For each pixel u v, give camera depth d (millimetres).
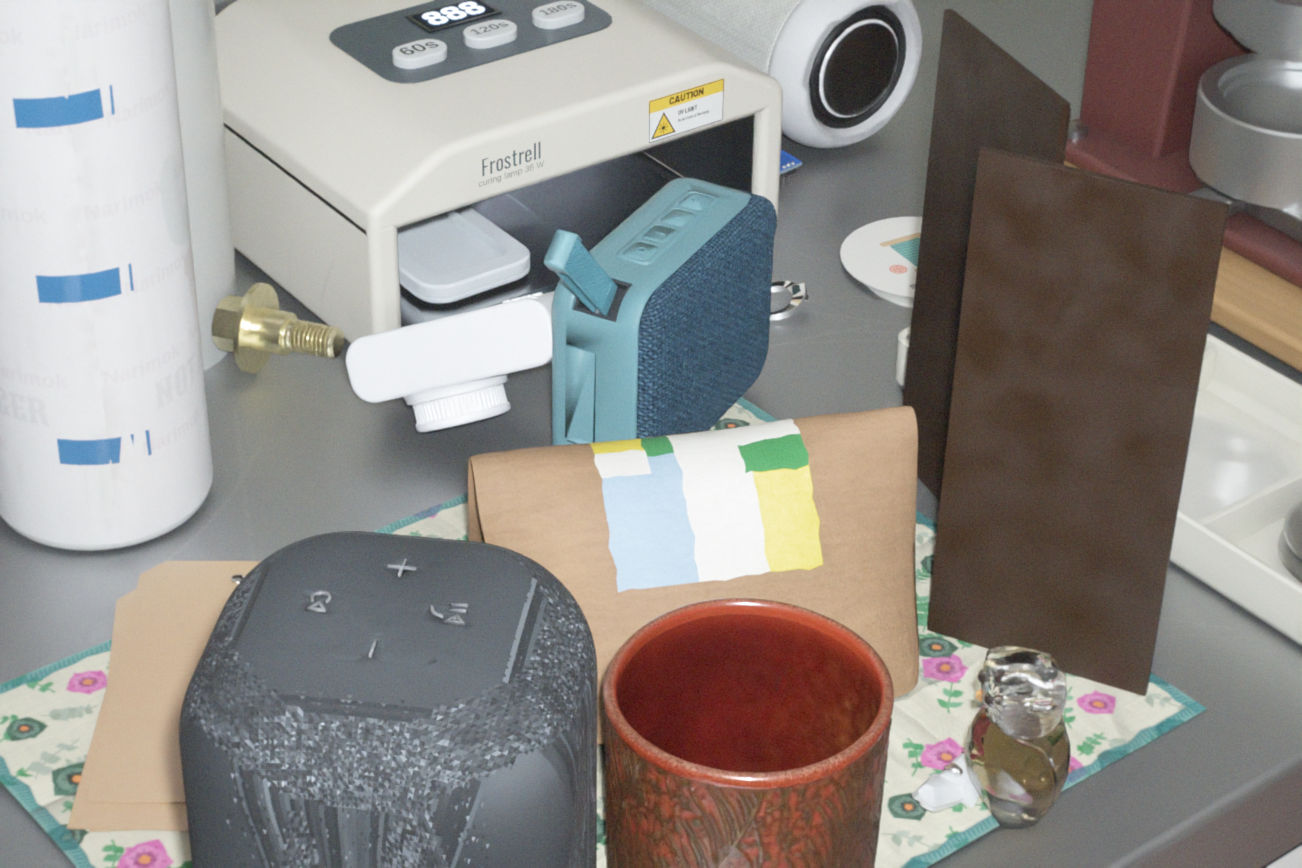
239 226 1032
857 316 1018
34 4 769
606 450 803
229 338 965
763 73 1028
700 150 1072
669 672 742
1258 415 954
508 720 614
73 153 797
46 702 811
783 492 800
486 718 611
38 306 825
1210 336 967
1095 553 803
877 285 1032
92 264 819
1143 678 817
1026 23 1251
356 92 981
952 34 840
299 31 1022
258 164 999
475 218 1040
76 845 757
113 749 788
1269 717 816
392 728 608
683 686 748
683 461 801
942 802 768
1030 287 768
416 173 940
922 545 888
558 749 623
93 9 777
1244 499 883
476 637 629
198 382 879
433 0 1048
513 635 632
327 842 615
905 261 1049
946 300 878
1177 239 740
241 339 958
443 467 926
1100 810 779
